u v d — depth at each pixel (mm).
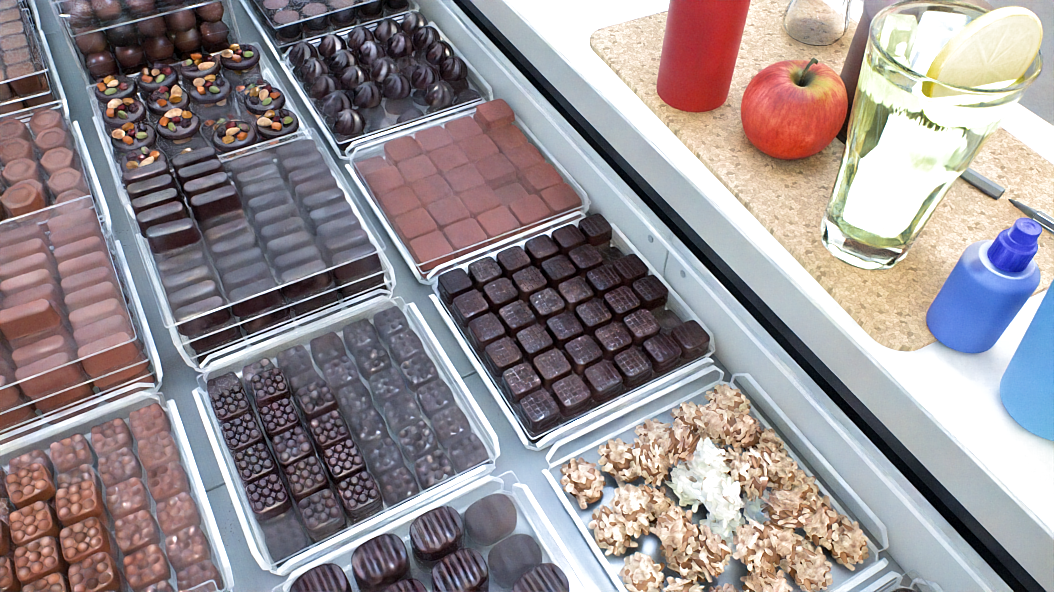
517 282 662
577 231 700
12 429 587
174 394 626
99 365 582
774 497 533
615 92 642
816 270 518
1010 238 431
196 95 780
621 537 536
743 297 607
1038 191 569
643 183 641
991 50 406
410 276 708
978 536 460
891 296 505
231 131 739
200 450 596
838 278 514
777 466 553
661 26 697
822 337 510
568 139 739
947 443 449
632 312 651
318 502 535
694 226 591
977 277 443
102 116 758
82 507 531
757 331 596
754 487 545
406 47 877
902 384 468
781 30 696
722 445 574
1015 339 490
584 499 566
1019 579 444
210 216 656
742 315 605
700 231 586
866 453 534
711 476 545
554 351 617
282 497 535
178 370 641
